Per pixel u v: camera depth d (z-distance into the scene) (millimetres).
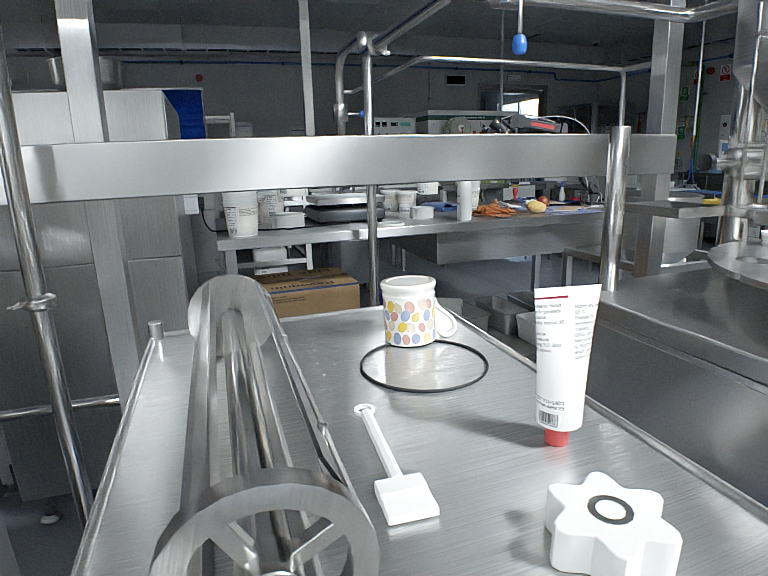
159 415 593
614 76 7829
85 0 941
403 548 379
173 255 1494
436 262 2135
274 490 260
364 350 781
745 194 1160
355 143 1172
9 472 1714
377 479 464
